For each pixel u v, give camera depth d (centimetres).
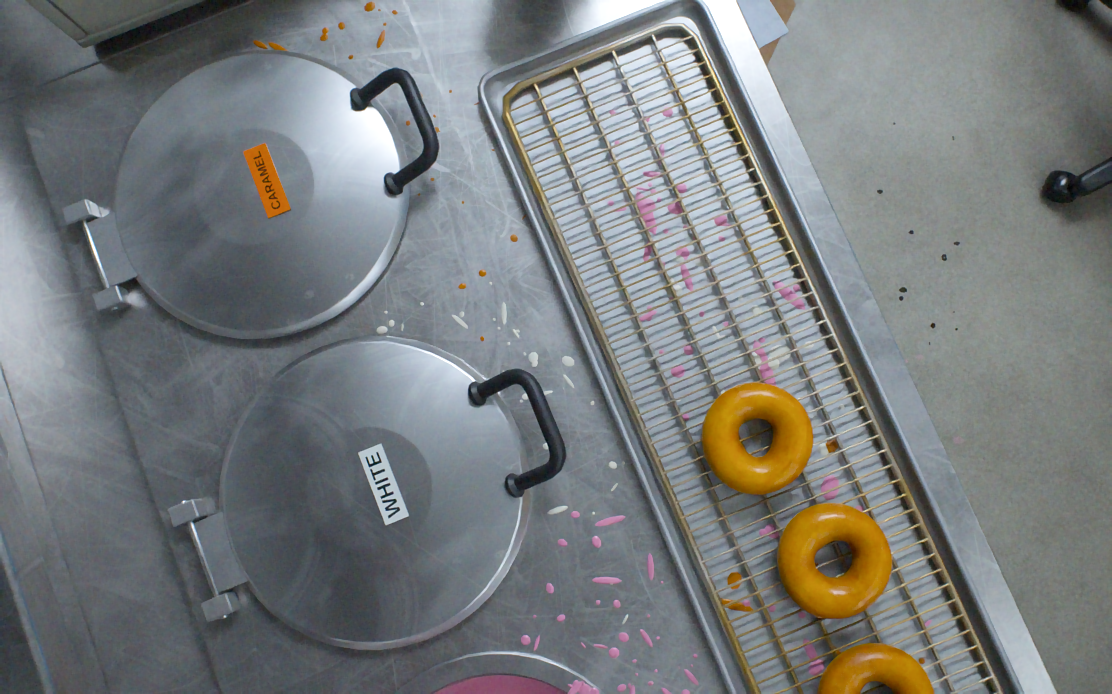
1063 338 175.9
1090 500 172.3
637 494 85.8
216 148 85.9
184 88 87.5
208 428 85.4
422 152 83.4
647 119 89.7
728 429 82.3
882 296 177.8
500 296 86.1
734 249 88.1
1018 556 171.5
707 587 83.6
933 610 83.8
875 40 183.8
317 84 87.0
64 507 87.1
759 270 87.0
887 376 86.4
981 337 176.3
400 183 84.9
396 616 81.1
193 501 82.7
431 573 81.2
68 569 86.5
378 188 85.7
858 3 184.8
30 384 88.6
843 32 184.1
